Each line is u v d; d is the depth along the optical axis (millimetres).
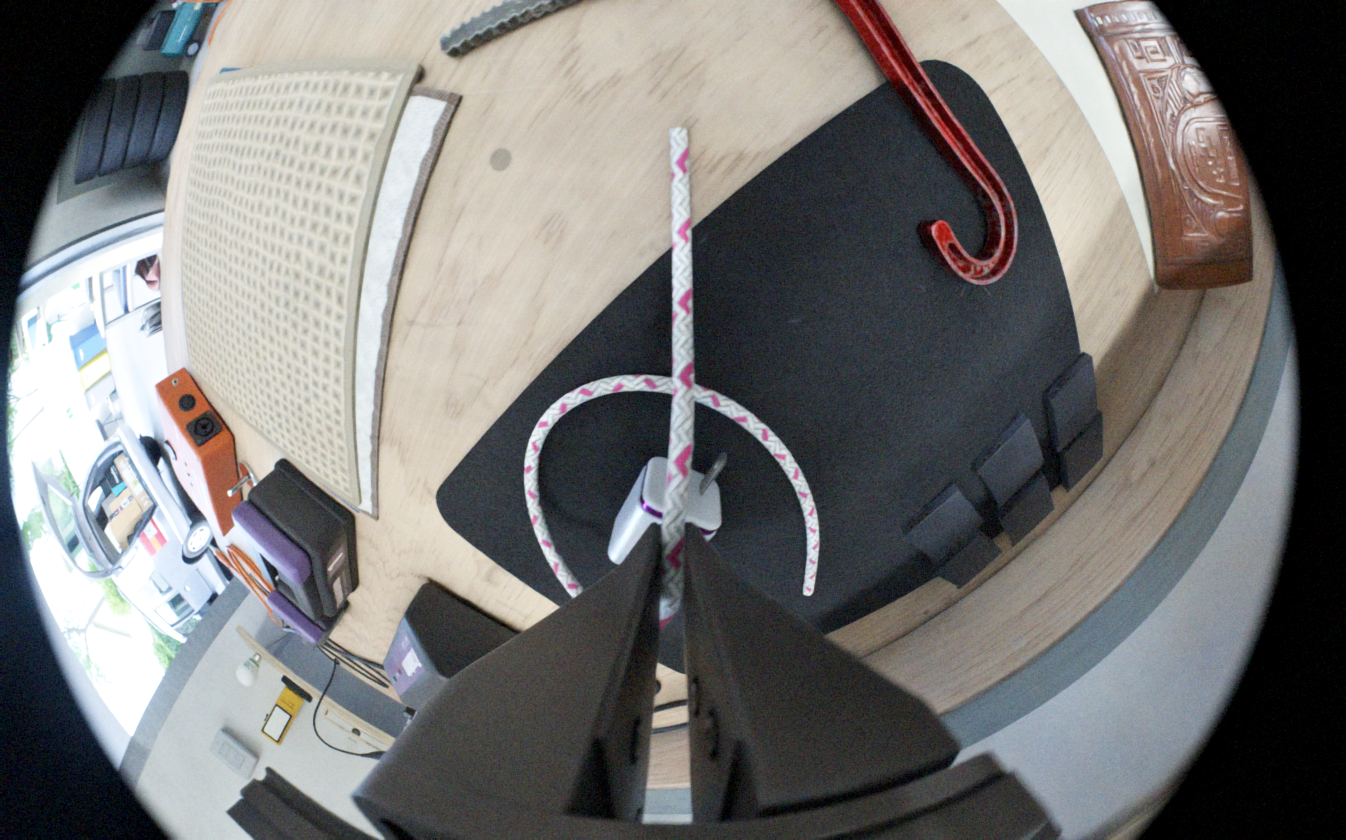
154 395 1606
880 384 124
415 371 143
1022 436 119
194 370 154
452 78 87
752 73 84
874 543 161
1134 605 75
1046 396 113
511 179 106
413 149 97
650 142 98
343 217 106
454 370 141
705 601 56
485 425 152
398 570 220
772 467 145
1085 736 56
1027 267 94
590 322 124
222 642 442
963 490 143
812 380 127
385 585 237
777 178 97
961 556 155
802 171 95
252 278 118
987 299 103
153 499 1514
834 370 124
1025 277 96
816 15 69
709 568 67
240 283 119
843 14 67
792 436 138
